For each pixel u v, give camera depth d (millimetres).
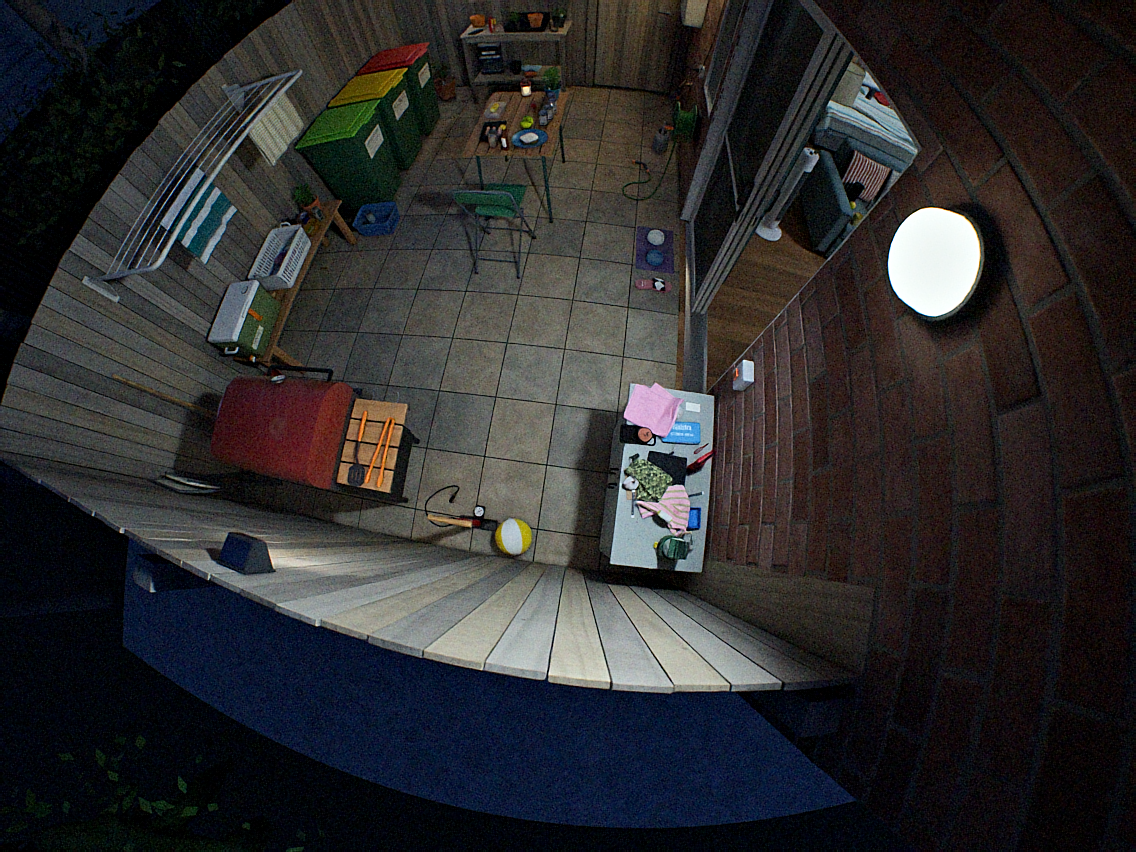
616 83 3253
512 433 2454
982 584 332
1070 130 168
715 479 1552
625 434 1597
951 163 367
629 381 2541
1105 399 187
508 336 2599
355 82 2140
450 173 2971
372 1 1960
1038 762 172
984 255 325
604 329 2620
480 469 2402
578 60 3000
